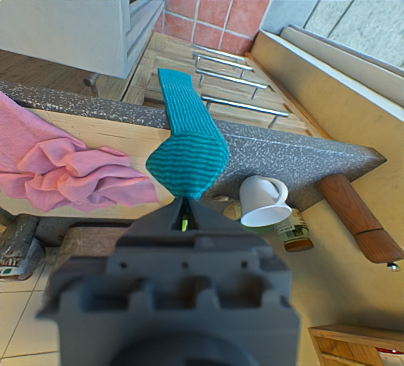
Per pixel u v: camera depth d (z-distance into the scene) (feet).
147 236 0.203
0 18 0.505
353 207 0.964
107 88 1.047
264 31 2.753
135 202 1.228
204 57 1.594
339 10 2.585
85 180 0.756
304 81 1.722
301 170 1.053
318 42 2.039
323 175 1.114
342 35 2.847
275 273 0.175
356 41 2.926
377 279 1.031
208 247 0.179
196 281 0.171
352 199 0.985
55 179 0.838
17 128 0.665
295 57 1.878
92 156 0.720
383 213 1.031
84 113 0.659
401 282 0.931
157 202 1.257
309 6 2.532
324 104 1.481
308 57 1.888
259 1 2.457
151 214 0.287
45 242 1.853
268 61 2.388
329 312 1.284
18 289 1.692
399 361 0.789
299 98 1.767
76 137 0.744
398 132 0.998
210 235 0.213
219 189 1.177
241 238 0.211
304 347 1.457
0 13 0.497
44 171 0.822
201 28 2.659
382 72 1.399
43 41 0.554
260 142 0.840
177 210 0.321
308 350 1.420
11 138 0.678
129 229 0.222
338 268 1.251
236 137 0.805
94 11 0.505
